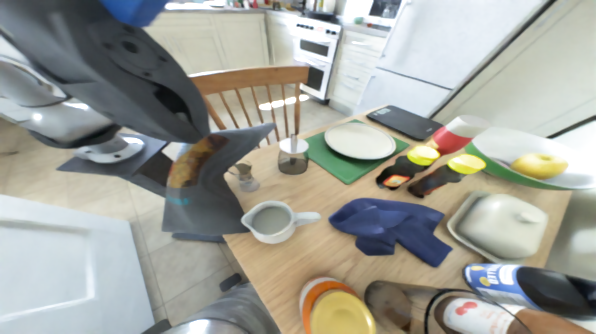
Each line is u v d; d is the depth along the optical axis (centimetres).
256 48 212.2
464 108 110.0
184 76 15.2
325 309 15.9
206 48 184.5
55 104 27.9
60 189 108.6
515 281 20.2
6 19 9.3
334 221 31.3
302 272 26.0
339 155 44.5
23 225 53.4
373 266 27.1
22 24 9.4
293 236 29.7
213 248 89.1
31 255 50.4
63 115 29.2
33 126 27.7
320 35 154.5
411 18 95.3
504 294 21.1
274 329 41.1
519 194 39.2
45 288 48.1
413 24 96.1
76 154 37.1
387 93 130.3
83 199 104.6
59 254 56.8
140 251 86.3
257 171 39.8
